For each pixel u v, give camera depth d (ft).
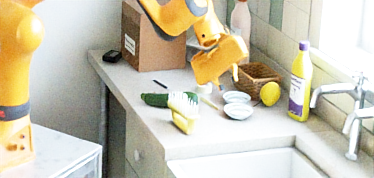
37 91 10.602
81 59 10.713
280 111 9.152
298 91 8.853
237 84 9.661
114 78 9.765
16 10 7.554
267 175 8.536
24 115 7.918
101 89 10.737
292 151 8.568
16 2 7.823
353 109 8.021
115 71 9.991
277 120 8.907
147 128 8.545
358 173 7.842
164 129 8.480
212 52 8.942
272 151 8.510
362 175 7.809
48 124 10.776
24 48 7.523
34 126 8.705
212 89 9.644
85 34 10.645
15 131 7.840
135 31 10.007
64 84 10.715
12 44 7.529
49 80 10.624
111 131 11.143
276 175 8.579
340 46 9.193
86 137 11.027
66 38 10.563
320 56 8.911
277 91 9.173
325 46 9.118
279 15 9.873
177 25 8.823
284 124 8.817
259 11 10.365
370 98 8.070
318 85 9.107
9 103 7.815
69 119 10.868
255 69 9.876
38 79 10.565
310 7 9.205
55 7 10.403
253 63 9.855
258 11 10.391
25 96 7.908
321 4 9.009
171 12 8.803
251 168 8.441
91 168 8.274
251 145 8.441
